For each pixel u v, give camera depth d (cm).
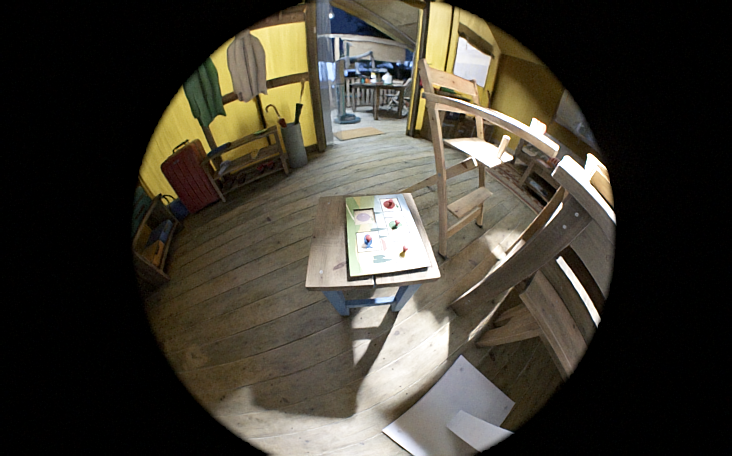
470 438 21.6
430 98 49.2
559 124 129.6
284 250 91.7
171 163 65.1
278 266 84.8
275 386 46.0
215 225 102.5
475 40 114.2
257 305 69.4
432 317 70.8
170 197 97.4
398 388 50.4
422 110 201.2
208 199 111.5
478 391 44.5
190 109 63.4
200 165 87.9
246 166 144.0
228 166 112.9
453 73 161.5
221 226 102.0
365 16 188.5
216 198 116.9
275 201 119.9
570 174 14.7
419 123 218.0
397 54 297.1
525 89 149.7
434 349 61.0
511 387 42.1
